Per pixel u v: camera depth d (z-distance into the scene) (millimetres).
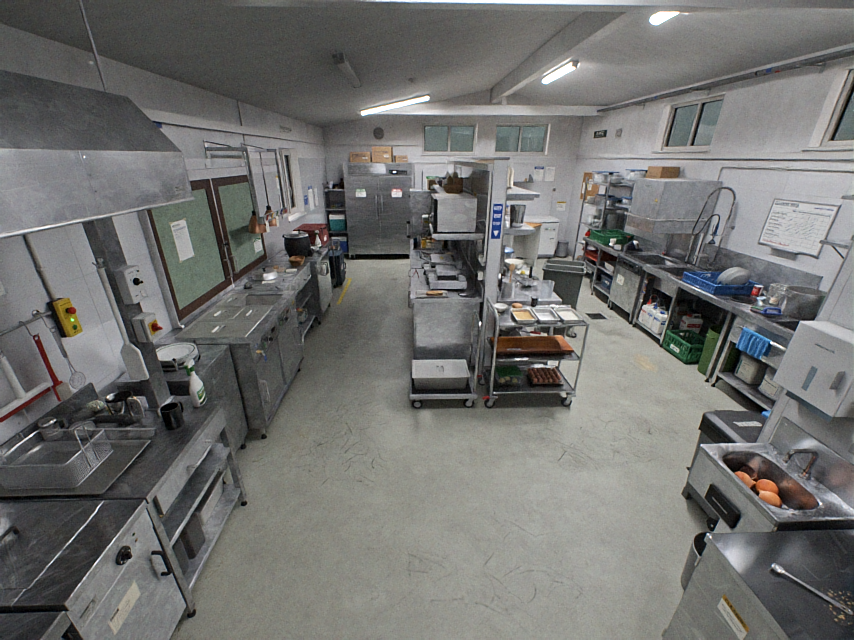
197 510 2306
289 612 1948
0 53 1738
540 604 1986
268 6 2152
